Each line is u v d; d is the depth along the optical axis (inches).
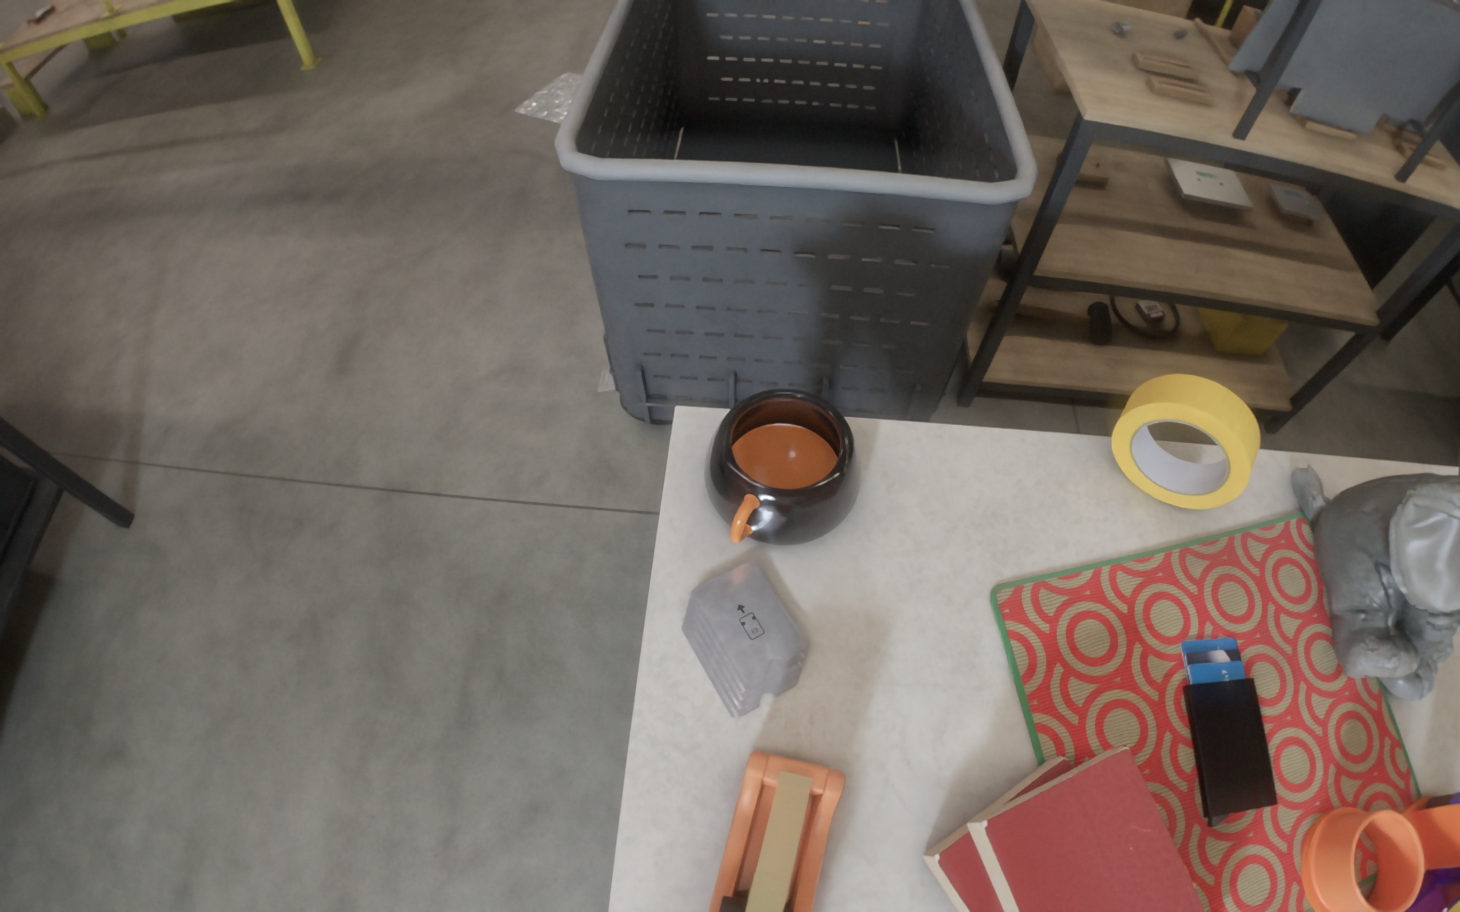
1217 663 17.55
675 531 20.35
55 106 105.40
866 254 36.61
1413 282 41.57
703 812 16.36
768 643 18.33
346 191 80.73
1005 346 60.37
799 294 39.83
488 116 87.93
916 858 15.65
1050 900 13.19
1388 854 13.91
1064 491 20.87
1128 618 18.59
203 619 52.03
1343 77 31.40
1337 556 17.32
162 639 50.91
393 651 51.26
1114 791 14.36
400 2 111.02
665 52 58.14
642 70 49.43
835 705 17.73
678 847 15.91
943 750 17.03
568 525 56.94
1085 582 19.21
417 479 59.19
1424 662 15.70
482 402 63.34
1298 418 61.99
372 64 98.39
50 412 63.83
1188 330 61.72
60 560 54.38
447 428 61.91
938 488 20.99
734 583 19.22
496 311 69.11
